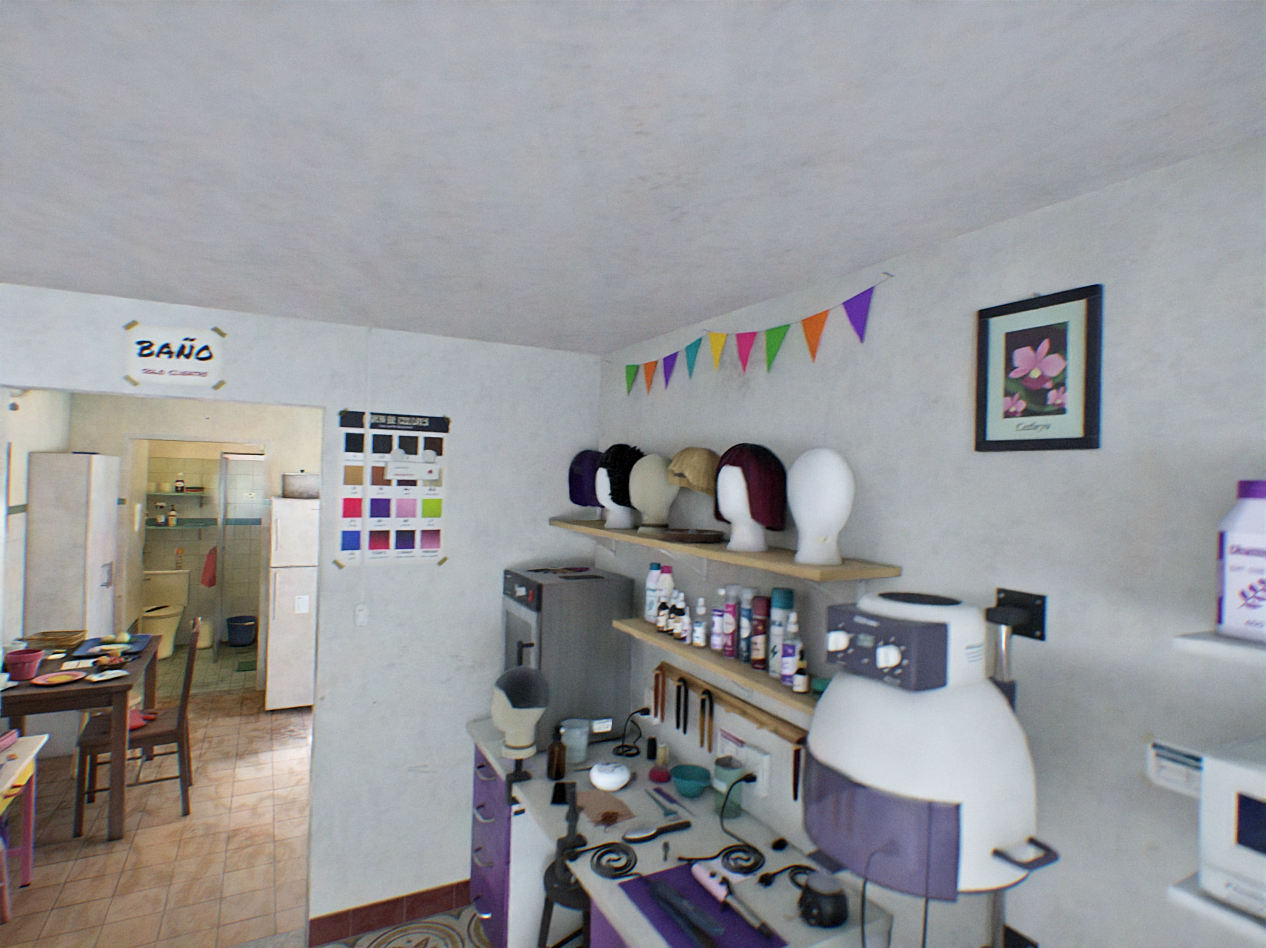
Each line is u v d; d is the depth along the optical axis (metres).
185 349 2.387
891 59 0.894
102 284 2.142
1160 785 1.147
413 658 2.756
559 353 3.044
